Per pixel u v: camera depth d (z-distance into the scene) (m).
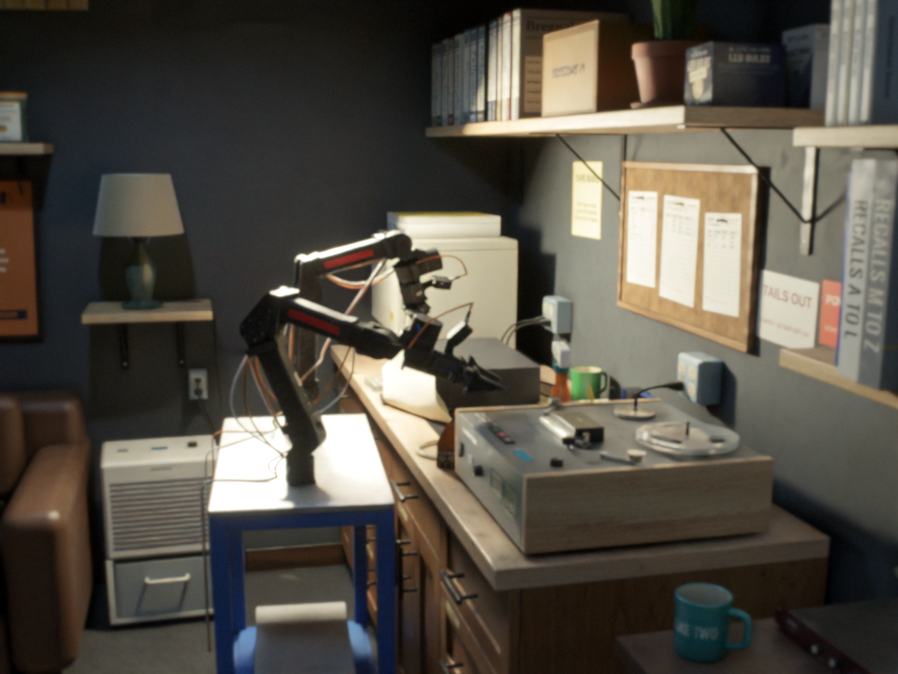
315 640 2.492
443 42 3.221
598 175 2.810
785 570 1.785
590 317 2.912
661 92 1.936
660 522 1.736
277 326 2.105
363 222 3.513
